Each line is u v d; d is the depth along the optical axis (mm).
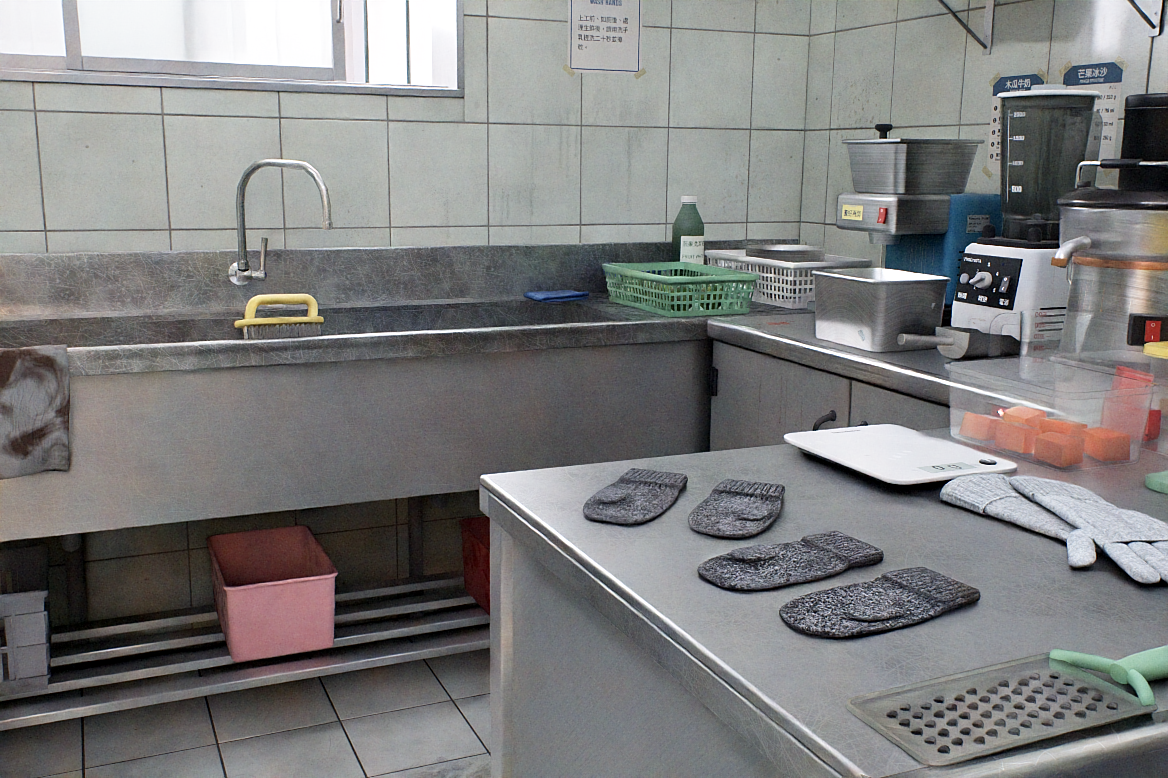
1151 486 1224
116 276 2591
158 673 2350
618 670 987
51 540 2663
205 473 2177
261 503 2230
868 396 2030
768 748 739
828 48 3138
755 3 3131
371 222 2822
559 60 2938
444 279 2894
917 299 2083
